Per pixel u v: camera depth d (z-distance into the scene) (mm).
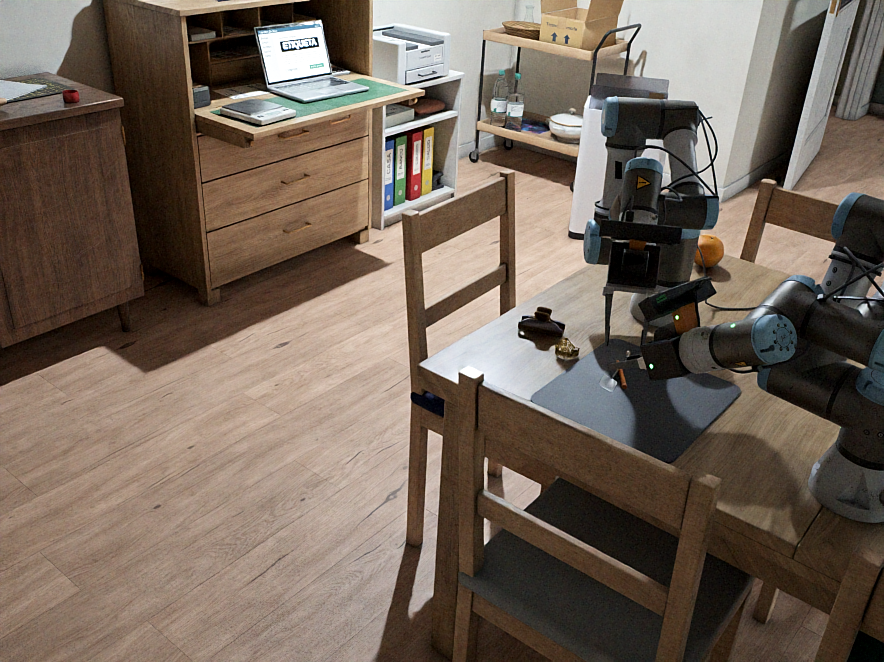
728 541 1338
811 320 1137
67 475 2410
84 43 3039
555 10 4425
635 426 1434
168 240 3306
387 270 3655
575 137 4582
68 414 2659
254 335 3130
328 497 2380
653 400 1505
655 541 1600
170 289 3412
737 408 1502
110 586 2065
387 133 3827
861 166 5224
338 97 3218
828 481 1275
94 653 1896
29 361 2910
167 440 2569
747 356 1128
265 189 3311
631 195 1354
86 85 2821
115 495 2347
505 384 1535
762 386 1326
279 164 3322
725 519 1267
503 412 1266
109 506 2308
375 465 2511
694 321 1236
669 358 1234
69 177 2678
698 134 4510
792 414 1494
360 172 3697
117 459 2481
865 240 1236
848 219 1252
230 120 2900
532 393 1514
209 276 3243
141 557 2152
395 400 2808
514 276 2204
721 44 4271
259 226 3352
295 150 3362
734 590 1504
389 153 3939
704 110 4444
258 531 2251
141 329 3130
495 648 1958
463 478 1392
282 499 2364
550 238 4036
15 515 2262
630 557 1560
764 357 1109
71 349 2989
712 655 1711
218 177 3116
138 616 1991
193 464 2477
